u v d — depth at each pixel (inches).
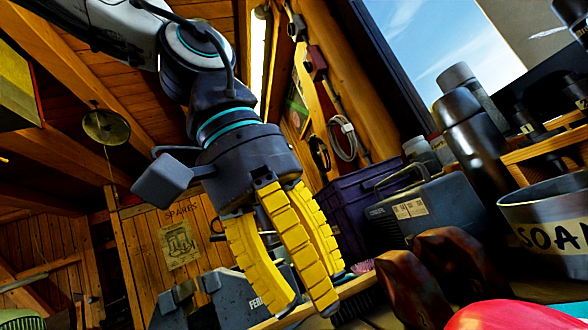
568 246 8.18
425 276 8.46
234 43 91.95
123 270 117.24
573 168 13.43
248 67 82.38
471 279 9.25
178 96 9.08
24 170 119.97
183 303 15.45
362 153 33.82
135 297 114.78
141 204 127.93
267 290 8.05
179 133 131.97
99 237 177.60
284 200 6.60
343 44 36.72
